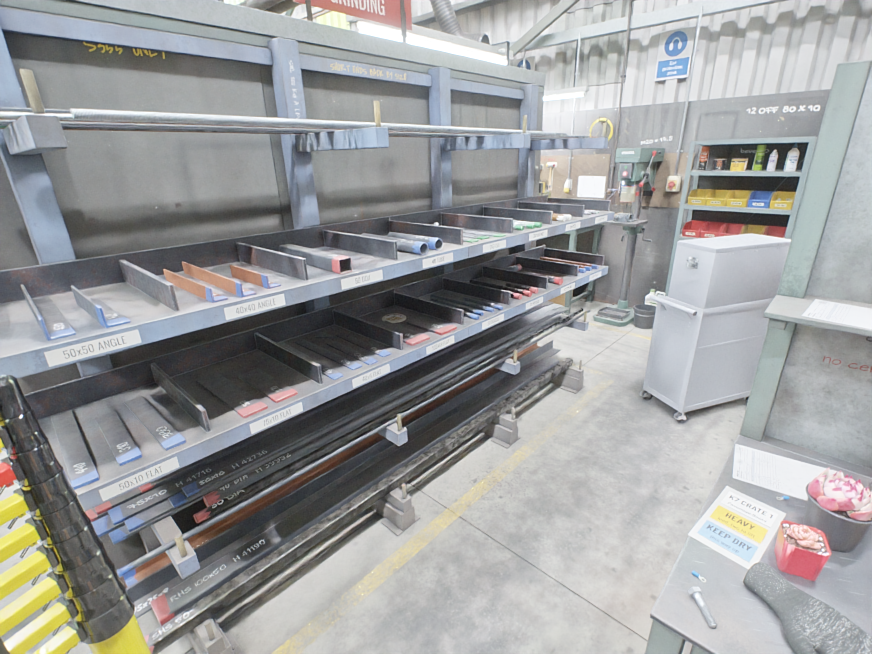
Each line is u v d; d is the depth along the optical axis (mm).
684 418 2699
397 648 1501
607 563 1798
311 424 1831
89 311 1075
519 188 2952
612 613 1600
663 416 2797
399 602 1658
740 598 718
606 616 1590
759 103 3558
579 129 4602
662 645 738
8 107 1114
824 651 623
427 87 2204
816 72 3451
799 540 743
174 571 1577
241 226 1697
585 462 2395
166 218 1505
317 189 1895
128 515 1372
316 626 1578
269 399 1396
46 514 771
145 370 1487
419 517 2041
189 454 1174
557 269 2806
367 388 2122
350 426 1791
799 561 739
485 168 2680
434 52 2178
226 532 1696
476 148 2129
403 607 1639
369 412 1873
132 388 1471
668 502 2105
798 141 3215
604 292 4935
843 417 1011
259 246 1676
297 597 1685
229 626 1583
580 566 1788
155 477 1122
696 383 2637
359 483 1971
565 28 4595
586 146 2585
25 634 781
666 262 4398
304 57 1691
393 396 2037
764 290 2554
